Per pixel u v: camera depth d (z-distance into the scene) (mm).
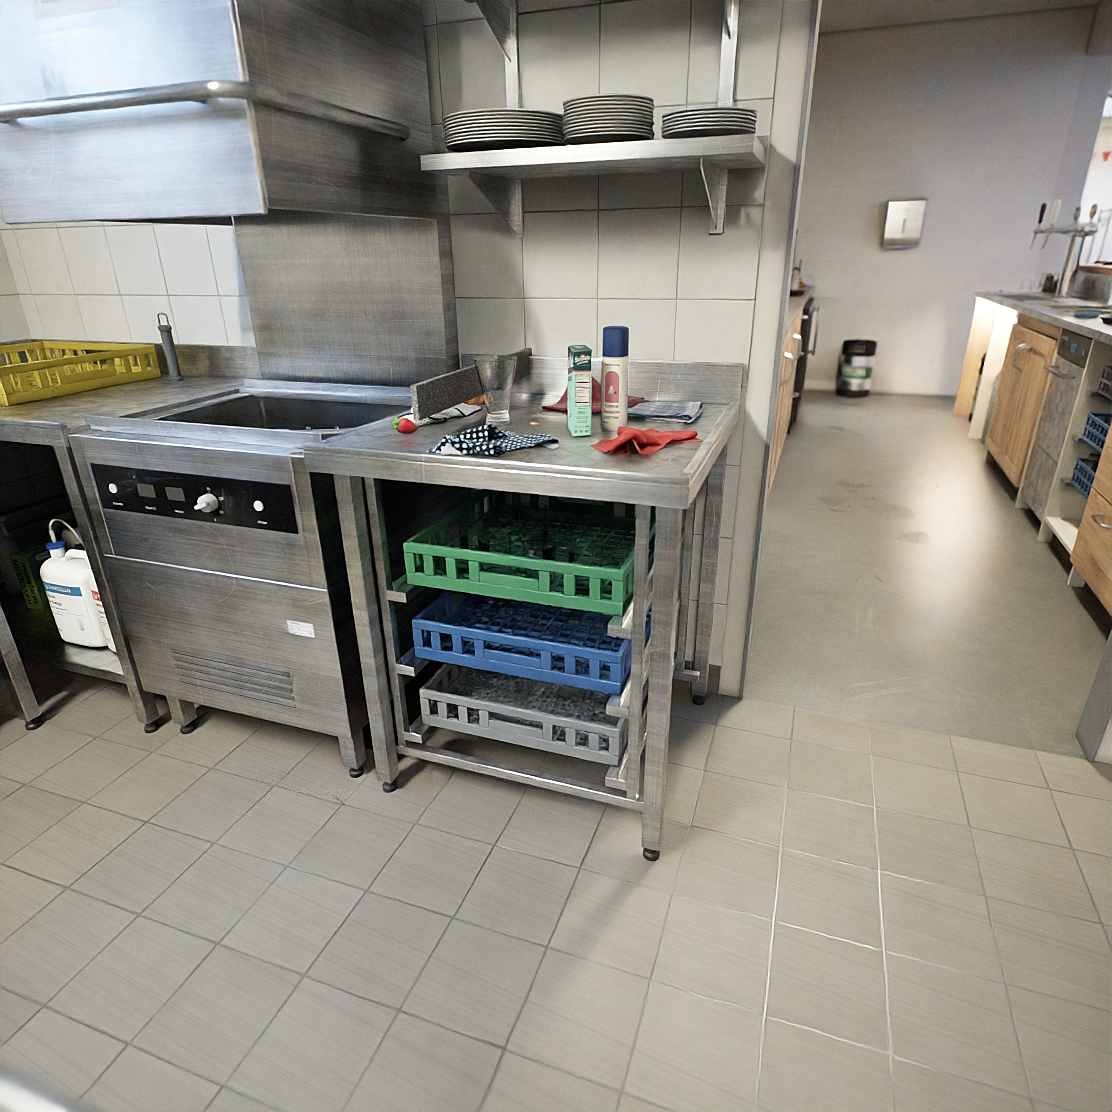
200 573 1662
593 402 1778
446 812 1707
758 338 1728
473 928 1413
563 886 1503
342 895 1490
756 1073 1158
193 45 1174
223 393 2050
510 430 1558
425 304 1891
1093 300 4226
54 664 2026
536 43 1638
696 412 1630
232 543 1589
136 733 2006
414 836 1638
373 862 1569
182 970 1338
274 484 1479
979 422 4902
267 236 1971
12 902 1484
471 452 1336
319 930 1413
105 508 1683
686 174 1638
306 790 1784
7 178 1407
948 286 6073
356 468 1383
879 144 5855
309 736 1984
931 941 1373
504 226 1822
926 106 5660
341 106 1400
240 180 1239
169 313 2284
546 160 1448
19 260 2410
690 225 1677
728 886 1498
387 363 1998
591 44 1602
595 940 1385
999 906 1444
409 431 1535
